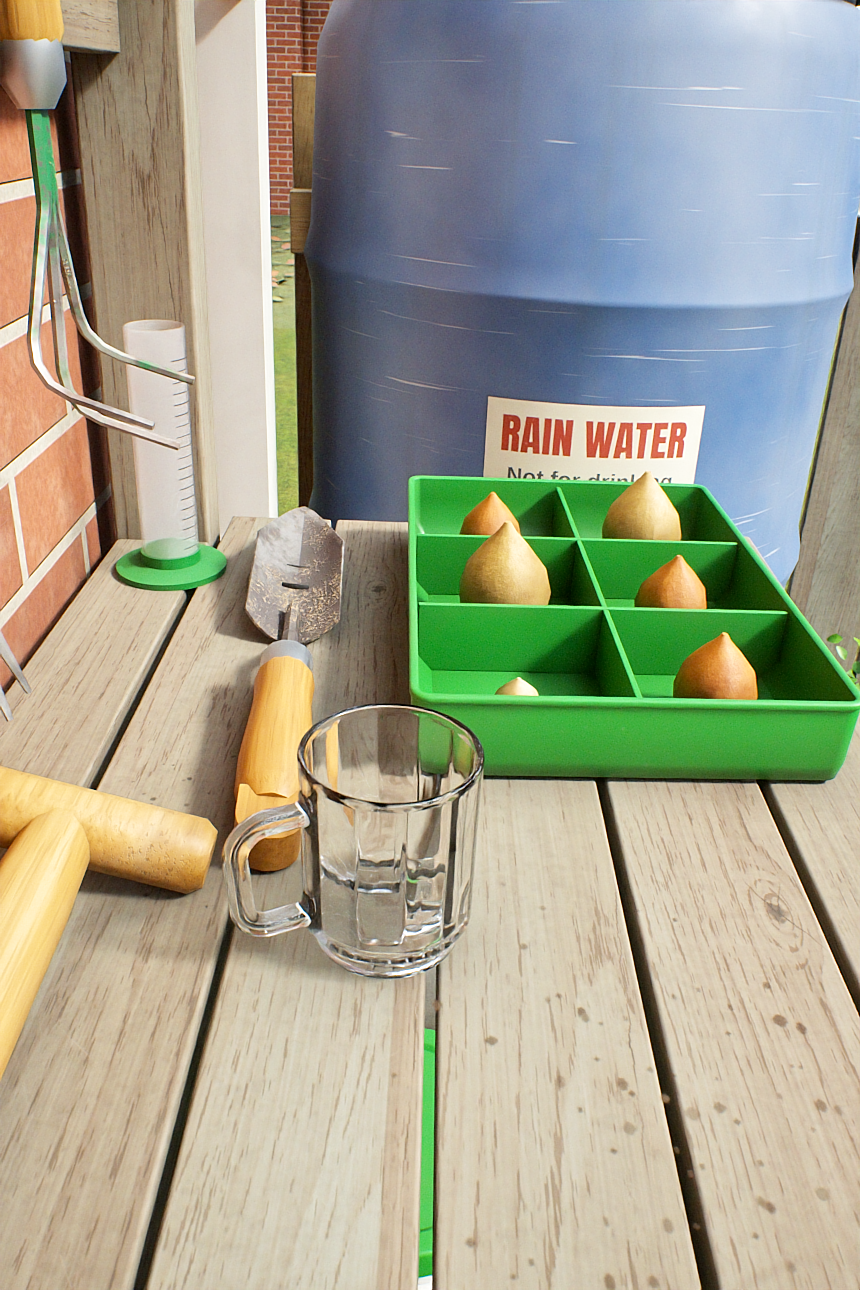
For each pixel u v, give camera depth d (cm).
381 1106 31.7
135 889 39.9
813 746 46.4
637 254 88.4
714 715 45.5
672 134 84.6
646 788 47.1
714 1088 32.7
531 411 95.2
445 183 89.8
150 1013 34.6
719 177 86.8
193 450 67.8
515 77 84.2
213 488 71.3
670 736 46.0
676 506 71.3
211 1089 32.0
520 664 55.1
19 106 40.0
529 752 46.3
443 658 54.8
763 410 99.4
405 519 105.6
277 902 39.6
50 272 43.2
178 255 62.2
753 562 59.9
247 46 82.5
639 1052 33.9
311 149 152.8
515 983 36.4
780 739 46.2
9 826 37.8
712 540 67.6
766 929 39.2
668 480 98.3
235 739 49.4
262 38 85.1
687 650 54.9
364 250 97.7
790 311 95.0
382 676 55.2
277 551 64.9
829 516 172.0
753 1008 35.7
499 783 47.0
